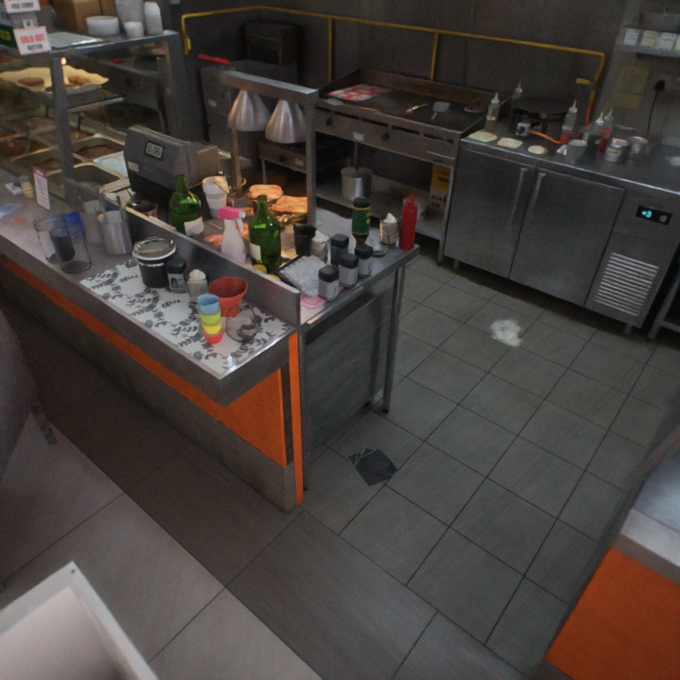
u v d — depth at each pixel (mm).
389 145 3355
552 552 1964
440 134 3098
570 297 3015
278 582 1862
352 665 1658
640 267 2701
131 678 1064
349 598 1821
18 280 2887
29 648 991
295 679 1626
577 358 2837
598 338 2976
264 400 1754
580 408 2546
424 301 3240
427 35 3545
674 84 2798
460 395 2604
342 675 1636
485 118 3175
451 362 2797
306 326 1638
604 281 2855
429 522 2055
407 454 2313
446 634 1735
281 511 2083
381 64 3857
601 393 2629
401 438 2384
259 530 2018
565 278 2981
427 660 1673
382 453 2310
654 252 2628
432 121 3211
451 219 3274
